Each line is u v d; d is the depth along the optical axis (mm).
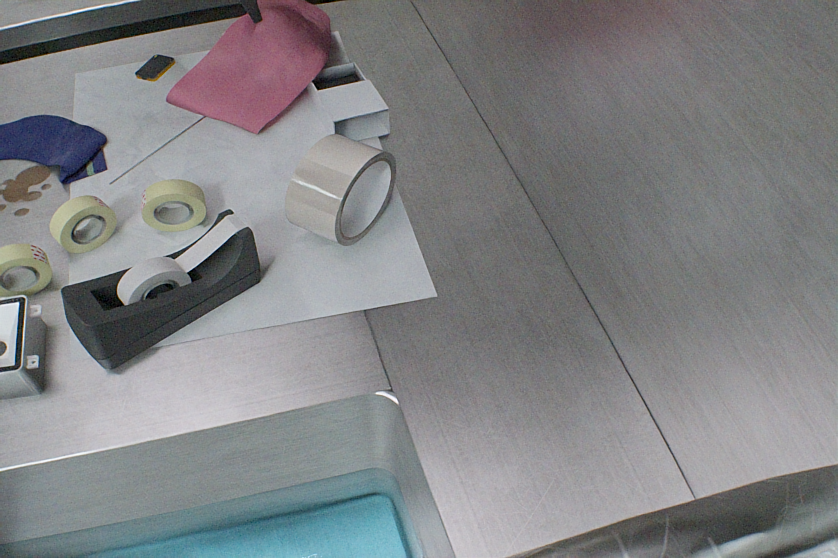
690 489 562
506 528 545
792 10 332
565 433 592
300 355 635
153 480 644
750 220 414
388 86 847
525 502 557
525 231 717
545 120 656
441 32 871
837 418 377
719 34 392
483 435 591
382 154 661
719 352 480
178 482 659
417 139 794
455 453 582
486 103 791
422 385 618
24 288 663
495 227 720
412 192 748
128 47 900
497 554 533
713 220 450
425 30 914
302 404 607
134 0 970
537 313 661
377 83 850
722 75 401
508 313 661
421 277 683
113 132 803
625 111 518
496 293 674
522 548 535
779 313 408
